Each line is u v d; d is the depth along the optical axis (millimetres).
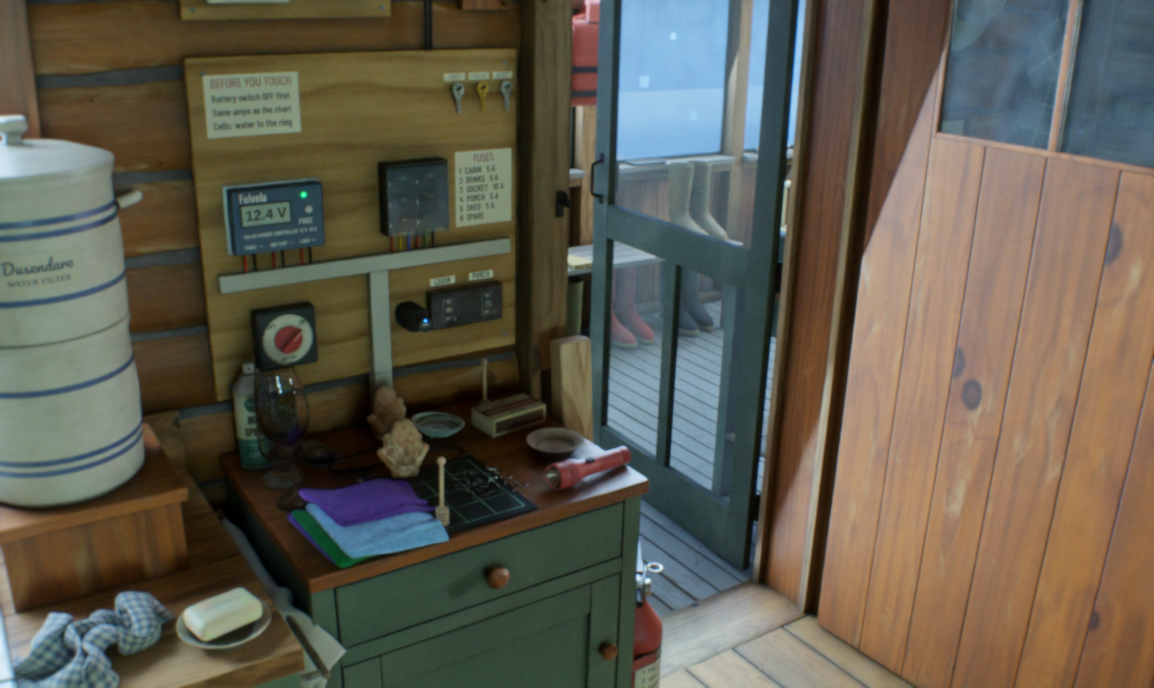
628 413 4164
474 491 1632
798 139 2548
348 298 1770
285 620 1426
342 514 1473
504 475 1695
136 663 1197
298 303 1711
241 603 1247
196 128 1542
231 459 1724
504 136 1847
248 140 1592
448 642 1578
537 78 1814
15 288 1172
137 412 1359
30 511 1276
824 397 2635
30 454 1245
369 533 1450
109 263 1259
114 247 1269
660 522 3325
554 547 1642
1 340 1190
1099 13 2700
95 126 1478
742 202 5639
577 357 1924
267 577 1510
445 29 1744
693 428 4036
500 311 1928
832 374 2597
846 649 2692
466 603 1574
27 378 1215
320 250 1715
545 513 1585
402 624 1517
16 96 1392
